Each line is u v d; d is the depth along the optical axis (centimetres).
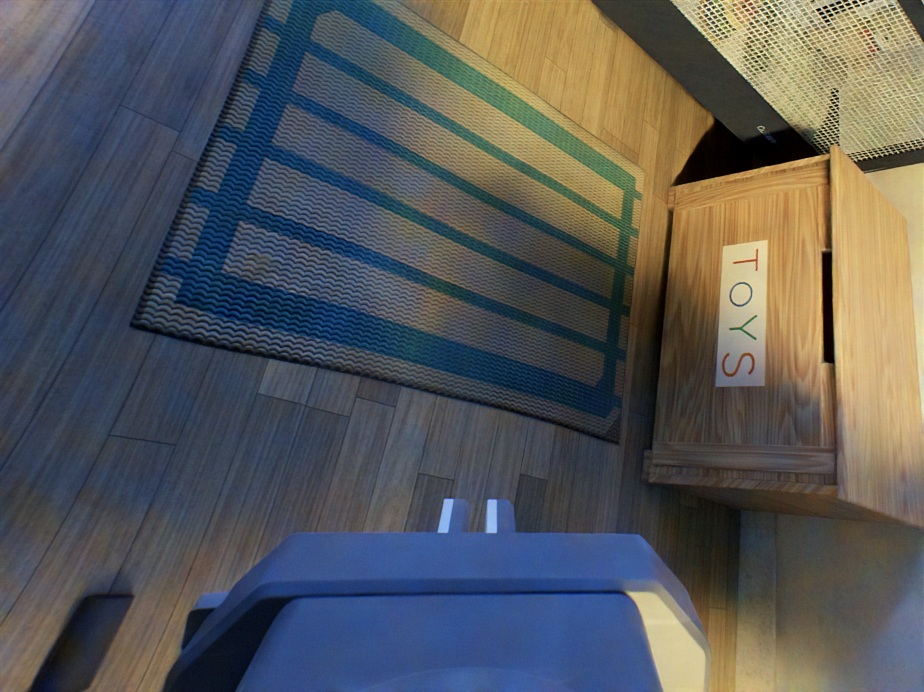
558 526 132.4
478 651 15.6
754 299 154.7
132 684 83.0
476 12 142.7
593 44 171.0
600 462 144.1
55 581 79.5
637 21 152.7
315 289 105.2
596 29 173.2
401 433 111.7
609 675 15.2
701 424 149.5
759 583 168.9
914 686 145.6
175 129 95.7
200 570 88.5
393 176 119.2
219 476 91.6
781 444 137.9
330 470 102.3
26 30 86.1
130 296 88.1
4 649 77.1
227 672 16.8
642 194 173.2
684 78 168.3
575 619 17.0
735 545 174.1
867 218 162.4
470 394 122.5
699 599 159.5
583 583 18.1
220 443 92.4
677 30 153.6
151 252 90.7
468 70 137.2
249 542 92.8
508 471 126.1
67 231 84.8
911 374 162.8
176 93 96.7
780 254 155.8
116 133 90.5
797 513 165.5
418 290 118.6
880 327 154.4
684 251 171.8
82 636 77.8
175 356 90.4
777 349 146.7
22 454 78.9
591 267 153.1
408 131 123.4
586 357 146.2
